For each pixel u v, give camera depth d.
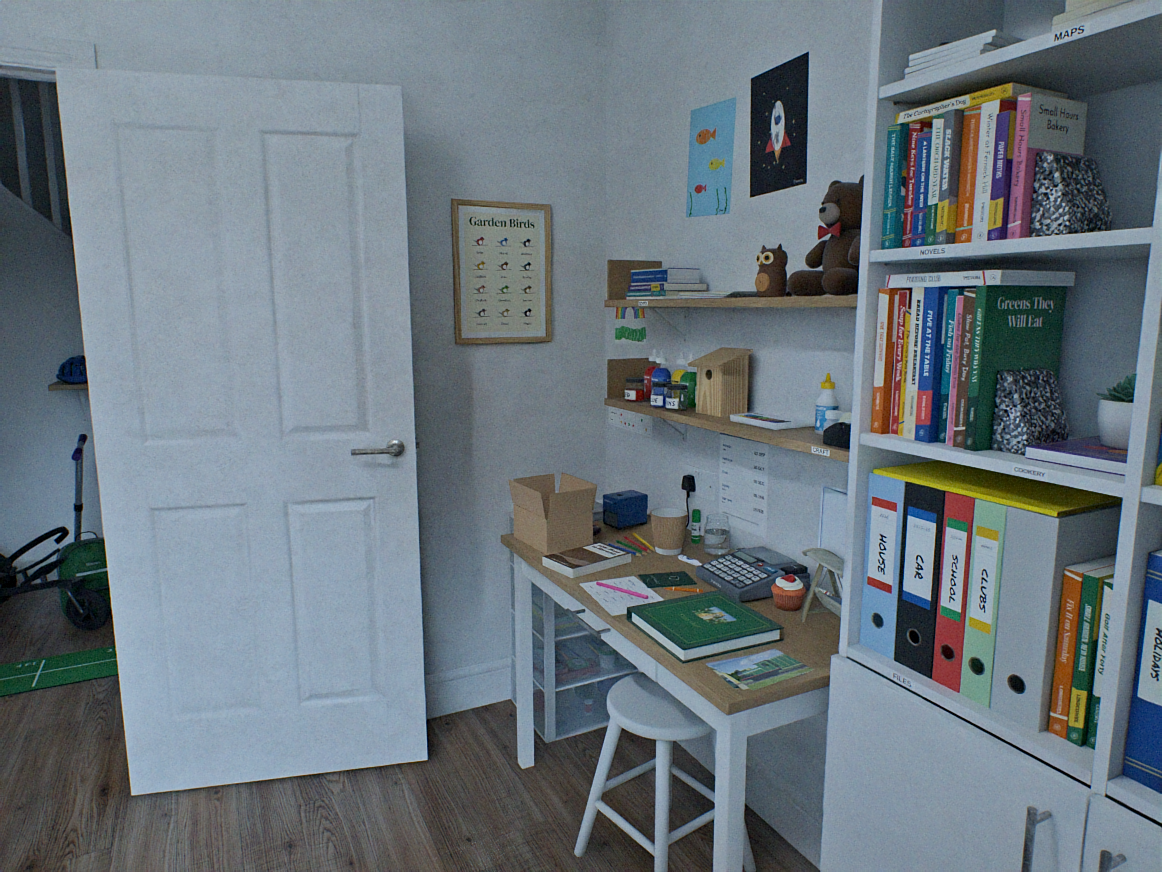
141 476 2.084
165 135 1.976
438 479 2.544
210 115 1.985
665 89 2.303
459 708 2.678
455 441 2.553
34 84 4.328
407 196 2.372
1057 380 1.210
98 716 2.656
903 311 1.258
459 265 2.463
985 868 1.125
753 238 1.995
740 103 2.002
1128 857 0.943
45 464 3.805
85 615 3.354
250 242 2.050
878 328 1.284
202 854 1.985
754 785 2.136
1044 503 1.089
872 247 1.263
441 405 2.514
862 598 1.363
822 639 1.558
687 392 2.120
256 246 2.055
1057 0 1.244
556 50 2.522
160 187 1.988
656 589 1.835
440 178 2.410
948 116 1.139
